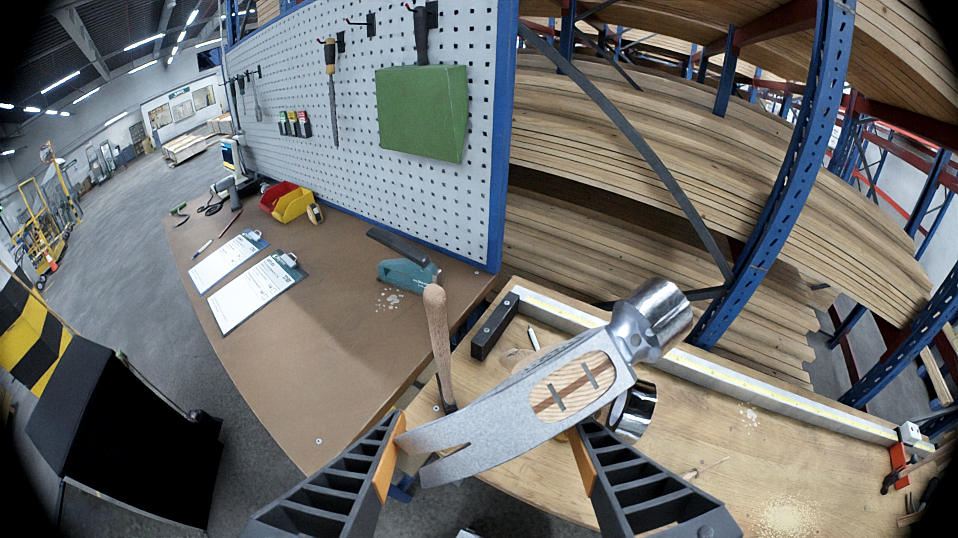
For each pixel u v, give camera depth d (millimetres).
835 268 535
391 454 91
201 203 1206
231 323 631
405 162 780
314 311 701
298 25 675
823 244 541
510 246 1649
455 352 637
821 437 348
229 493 820
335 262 855
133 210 3201
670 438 462
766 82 2123
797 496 267
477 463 84
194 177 4081
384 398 540
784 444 379
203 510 635
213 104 10402
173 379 1203
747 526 269
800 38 567
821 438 346
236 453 1001
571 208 1684
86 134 4974
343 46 647
